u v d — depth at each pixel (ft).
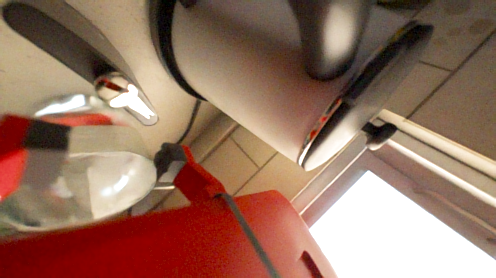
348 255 0.847
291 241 0.255
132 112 0.410
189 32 0.447
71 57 0.283
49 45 0.260
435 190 0.780
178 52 0.521
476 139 0.586
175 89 0.755
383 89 0.251
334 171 0.796
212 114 1.019
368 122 0.394
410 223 0.807
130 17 0.507
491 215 0.639
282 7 0.307
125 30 0.518
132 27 0.524
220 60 0.392
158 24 0.508
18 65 0.430
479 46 0.691
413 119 0.680
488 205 0.615
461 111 0.631
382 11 0.265
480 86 0.639
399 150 0.764
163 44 0.559
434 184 0.754
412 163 0.762
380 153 0.899
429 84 0.707
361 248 0.839
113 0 0.462
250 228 0.195
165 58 0.585
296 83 0.282
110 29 0.496
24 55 0.426
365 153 0.968
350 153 0.800
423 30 0.228
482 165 0.589
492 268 0.669
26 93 0.470
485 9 0.736
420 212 0.808
